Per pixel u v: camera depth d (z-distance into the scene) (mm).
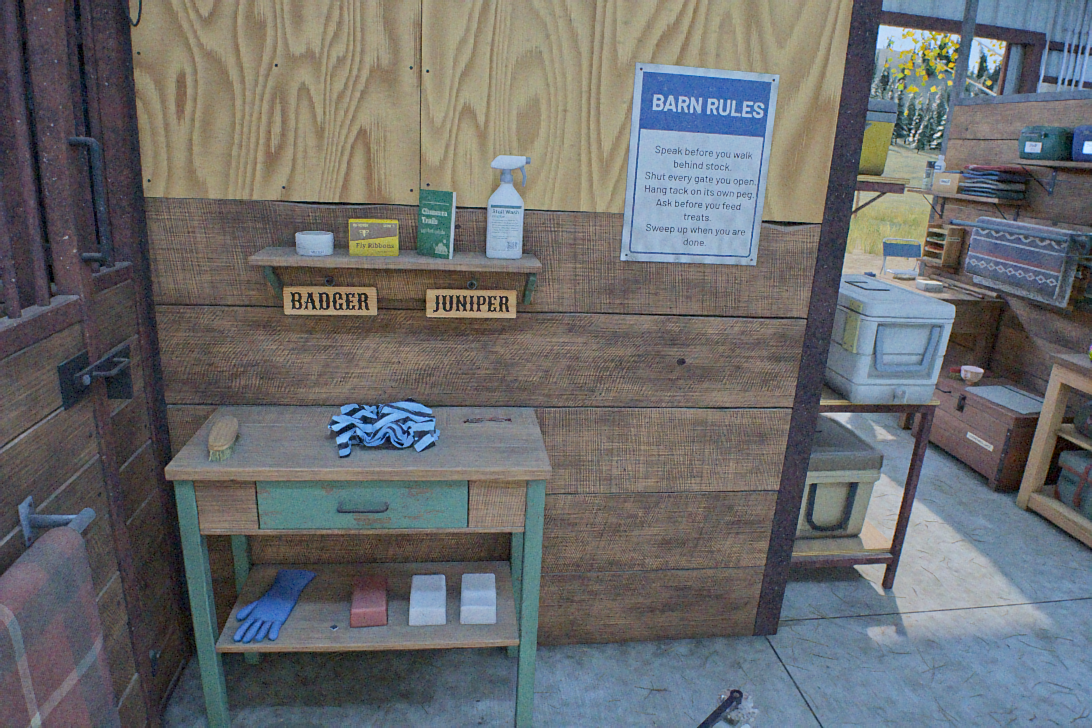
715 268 1988
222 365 1898
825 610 2553
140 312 1783
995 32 5630
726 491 2217
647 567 2259
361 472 1612
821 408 2413
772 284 2023
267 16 1658
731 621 2368
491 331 1962
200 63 1670
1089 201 3588
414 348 1950
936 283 4352
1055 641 2402
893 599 2631
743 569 2309
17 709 916
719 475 2189
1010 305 4157
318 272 1834
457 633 1838
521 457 1715
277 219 1804
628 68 1797
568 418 2069
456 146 1804
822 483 2646
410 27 1706
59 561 1044
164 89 1676
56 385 1252
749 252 1981
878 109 2180
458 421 1916
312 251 1693
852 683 2185
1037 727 2007
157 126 1700
